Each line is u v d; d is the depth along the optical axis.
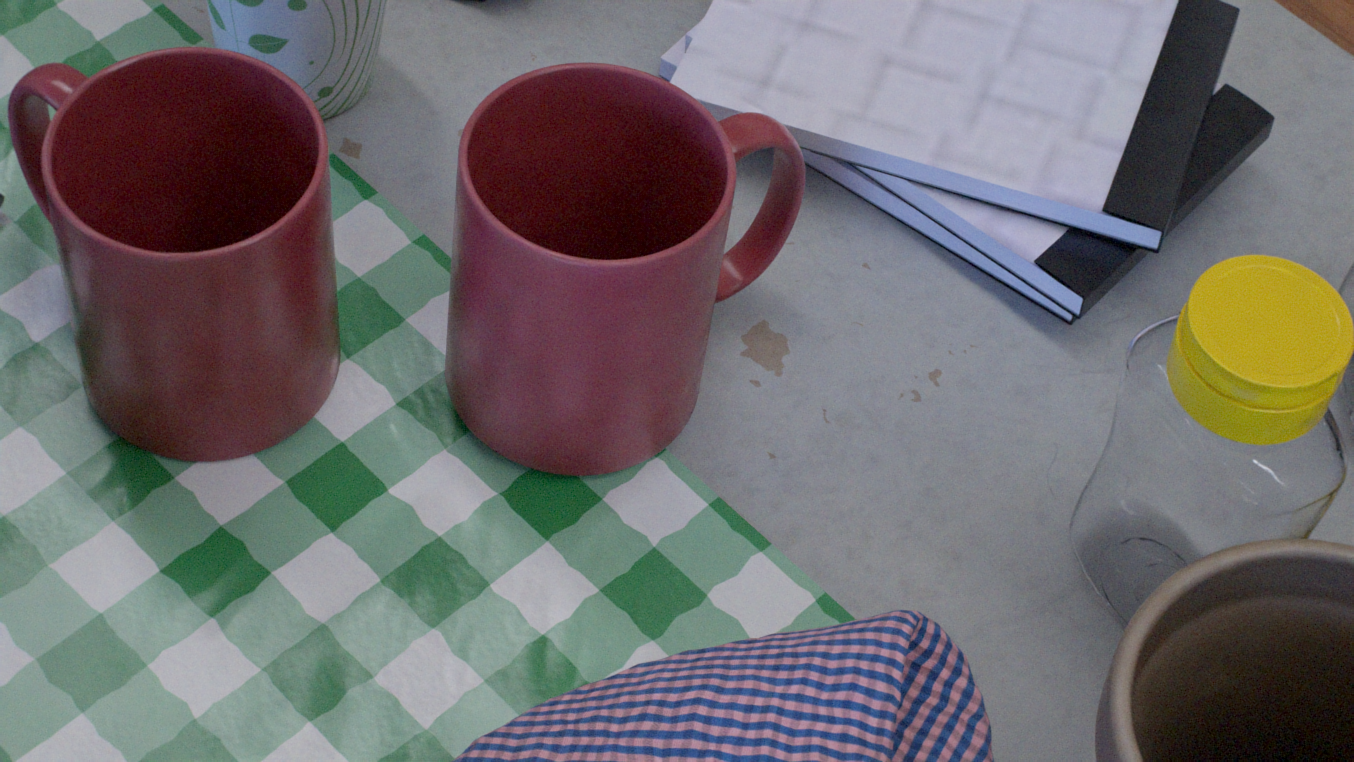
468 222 0.758
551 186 0.825
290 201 0.818
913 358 0.857
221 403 0.787
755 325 0.860
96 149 0.788
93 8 0.921
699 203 0.804
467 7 0.936
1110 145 0.871
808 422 0.838
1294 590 0.712
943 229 0.879
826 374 0.850
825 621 0.794
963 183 0.864
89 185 0.794
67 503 0.799
